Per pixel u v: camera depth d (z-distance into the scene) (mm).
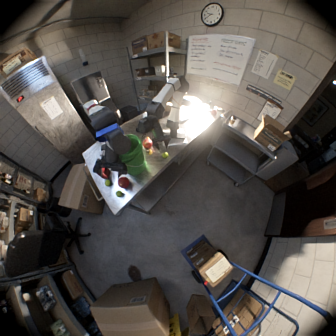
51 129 723
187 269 855
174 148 670
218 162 1526
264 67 403
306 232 352
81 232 1010
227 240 1021
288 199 876
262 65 402
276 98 533
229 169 1453
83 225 1075
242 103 886
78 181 935
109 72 1253
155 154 641
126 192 501
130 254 946
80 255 810
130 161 425
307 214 443
